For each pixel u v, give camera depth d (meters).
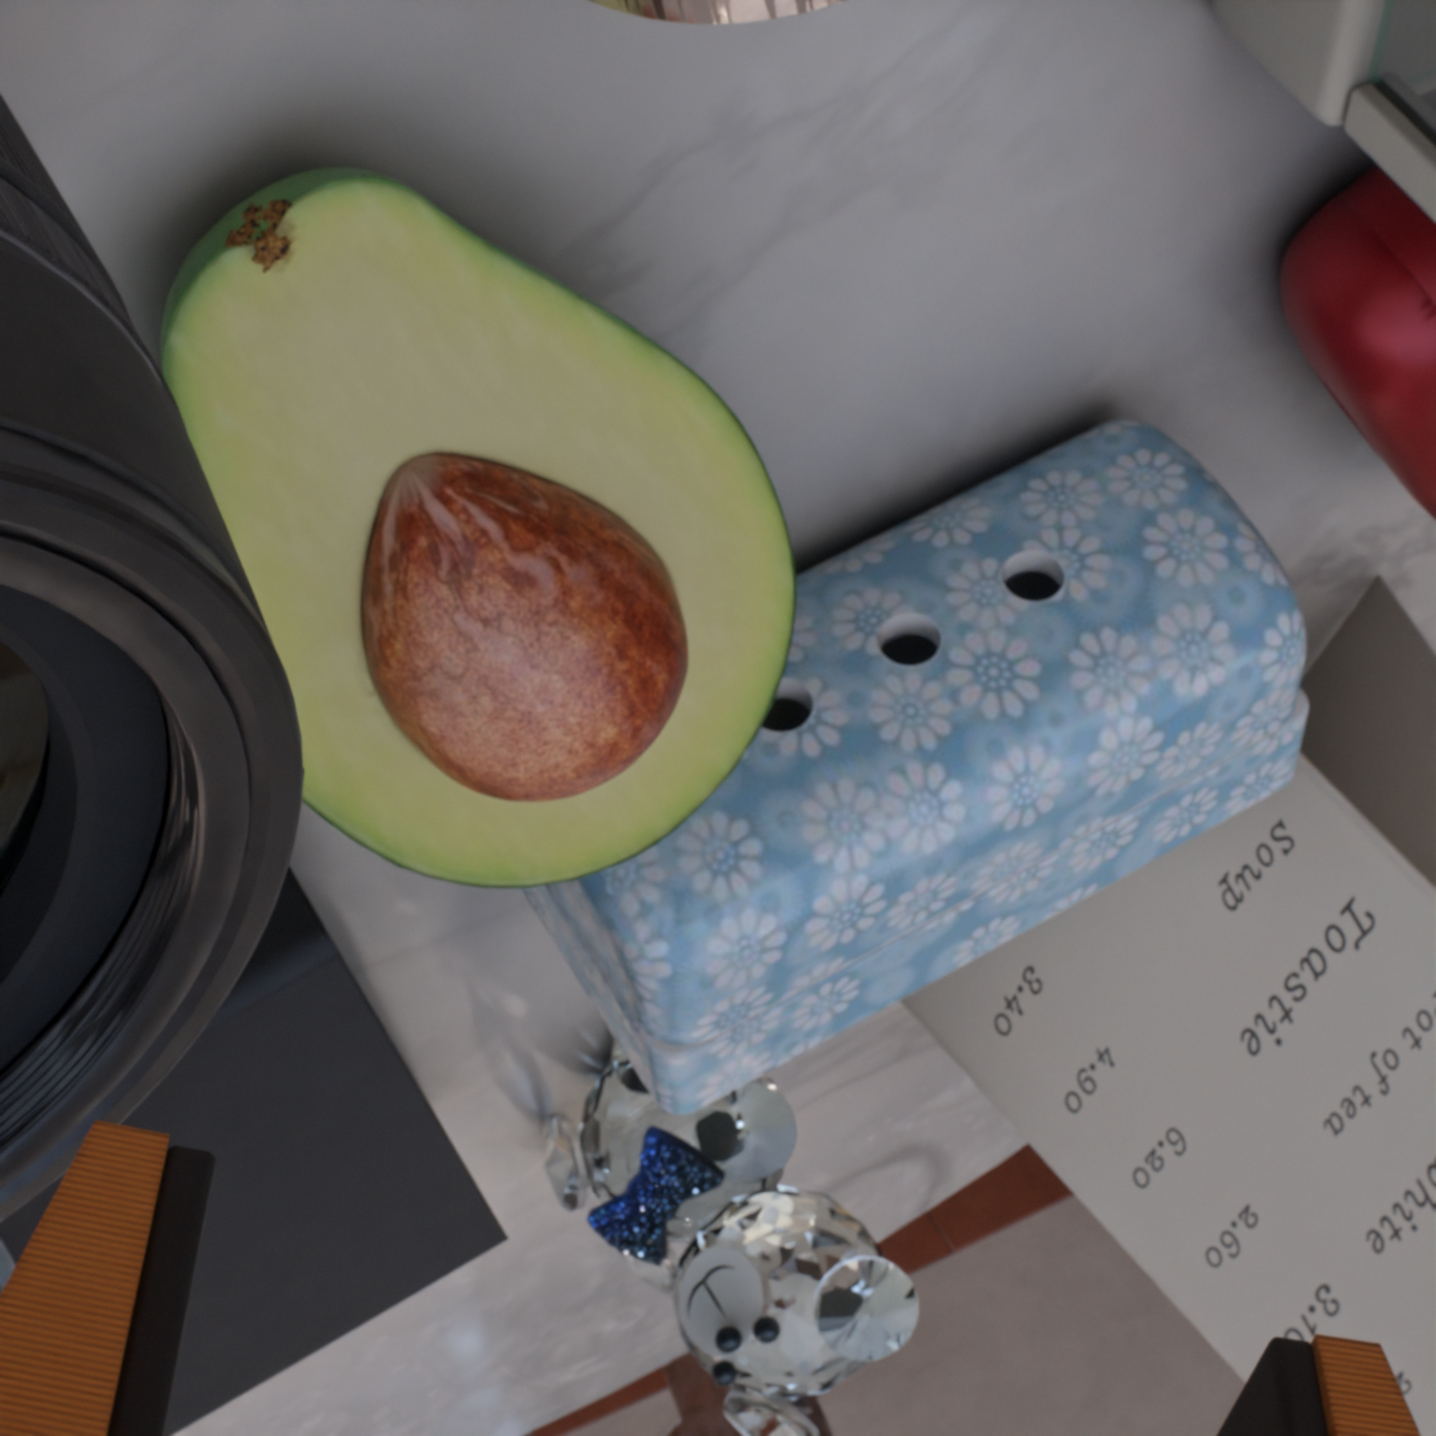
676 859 0.404
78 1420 0.101
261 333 0.316
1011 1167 2.809
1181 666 0.423
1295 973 0.503
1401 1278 0.501
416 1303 0.575
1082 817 0.431
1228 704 0.430
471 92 0.332
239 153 0.319
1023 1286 2.733
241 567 0.186
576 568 0.336
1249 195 0.433
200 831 0.195
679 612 0.352
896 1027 0.596
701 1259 0.507
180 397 0.316
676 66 0.346
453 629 0.333
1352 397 0.440
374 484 0.333
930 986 0.560
